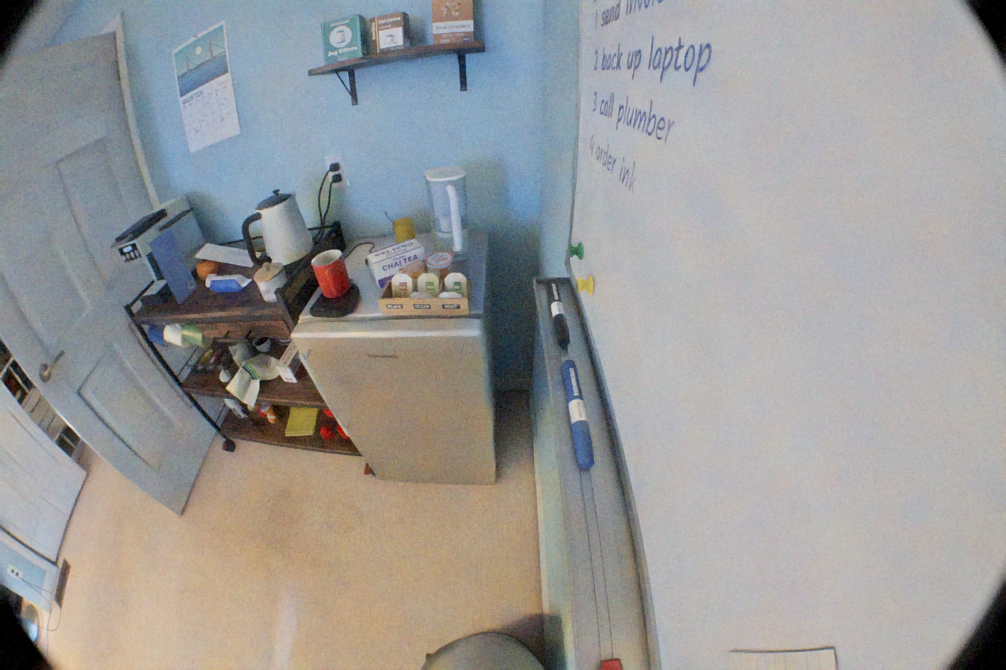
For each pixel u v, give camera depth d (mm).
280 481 1218
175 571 751
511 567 1007
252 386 1030
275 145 877
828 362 80
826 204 76
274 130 843
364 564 989
